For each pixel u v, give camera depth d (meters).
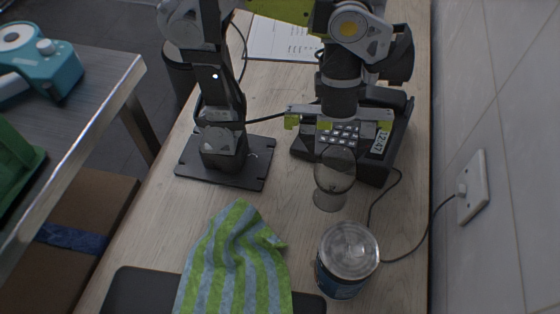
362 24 0.398
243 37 0.936
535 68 0.404
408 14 1.015
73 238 0.815
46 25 2.203
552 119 0.352
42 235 0.818
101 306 0.553
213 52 0.459
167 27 0.426
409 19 1.001
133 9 2.303
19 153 0.494
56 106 0.599
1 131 0.460
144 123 0.786
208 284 0.571
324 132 0.712
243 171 0.692
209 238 0.599
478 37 0.617
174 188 0.680
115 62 0.664
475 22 0.649
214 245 0.578
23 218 0.480
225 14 0.405
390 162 0.632
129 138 1.689
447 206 0.608
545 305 0.306
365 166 0.643
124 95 0.651
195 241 0.619
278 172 0.702
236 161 0.660
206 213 0.650
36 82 0.577
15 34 0.633
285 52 0.906
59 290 0.750
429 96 0.827
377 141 0.666
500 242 0.406
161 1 0.443
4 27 0.648
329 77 0.484
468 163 0.528
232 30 0.964
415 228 0.636
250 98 0.818
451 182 0.612
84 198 0.878
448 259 0.554
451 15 0.833
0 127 0.458
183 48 0.465
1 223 0.474
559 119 0.340
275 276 0.581
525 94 0.416
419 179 0.695
